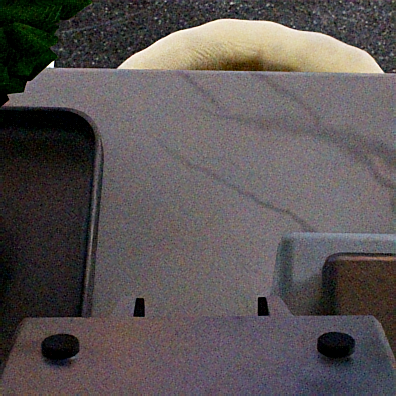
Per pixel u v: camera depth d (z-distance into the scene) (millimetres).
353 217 466
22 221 463
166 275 452
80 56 1627
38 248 456
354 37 1642
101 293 448
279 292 358
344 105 495
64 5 288
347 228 463
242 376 145
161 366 148
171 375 145
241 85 501
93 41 1641
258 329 160
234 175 477
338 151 483
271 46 1049
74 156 479
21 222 462
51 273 450
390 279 337
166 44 1043
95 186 450
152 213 467
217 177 476
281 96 498
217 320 163
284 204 469
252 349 153
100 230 463
